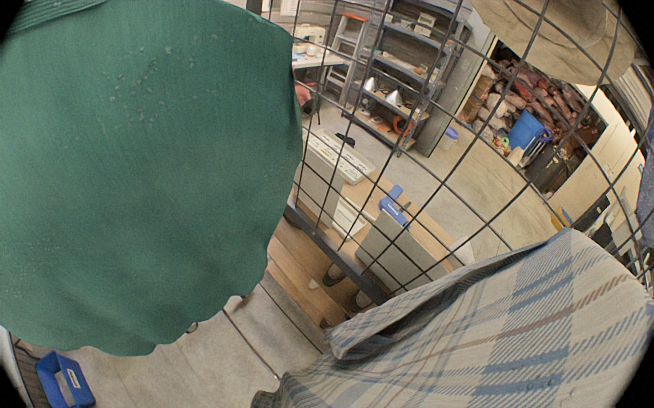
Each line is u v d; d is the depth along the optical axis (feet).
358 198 2.043
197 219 0.749
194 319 1.375
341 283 2.443
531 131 8.960
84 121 0.243
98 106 0.254
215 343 3.235
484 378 0.165
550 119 8.843
